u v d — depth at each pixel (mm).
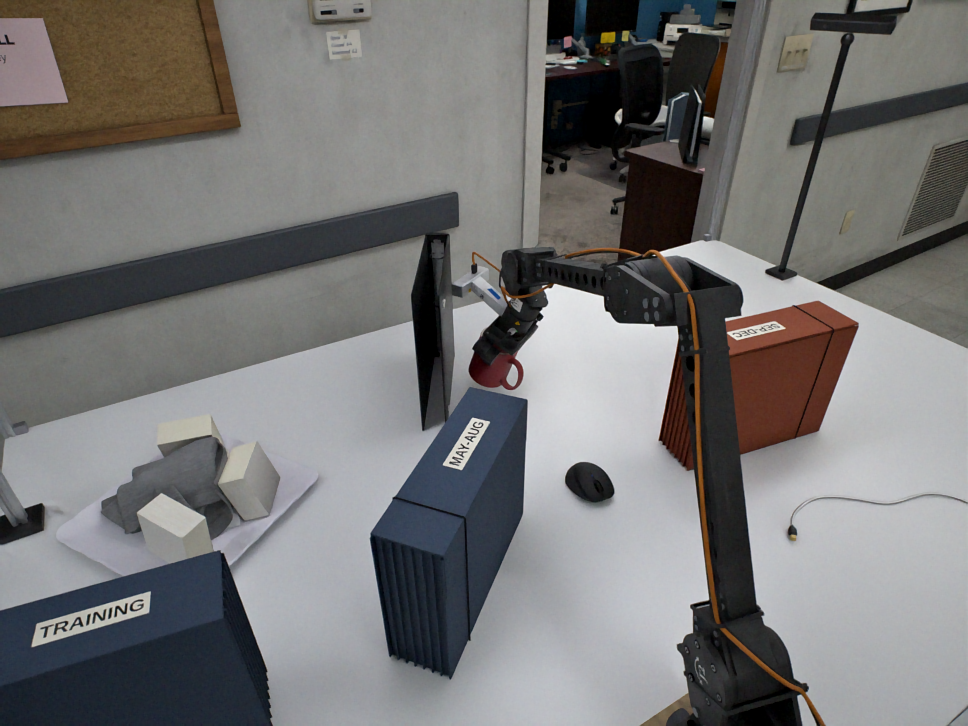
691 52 4619
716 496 596
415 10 1469
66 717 592
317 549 962
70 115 1200
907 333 1472
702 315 583
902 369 1348
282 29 1338
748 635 600
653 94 4114
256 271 1540
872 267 3423
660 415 1226
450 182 1740
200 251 1446
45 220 1271
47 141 1192
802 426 1149
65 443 1178
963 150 3348
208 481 986
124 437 1190
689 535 976
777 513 1012
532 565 933
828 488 1057
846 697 764
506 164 1812
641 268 650
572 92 5672
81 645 575
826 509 1018
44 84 1155
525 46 1667
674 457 1121
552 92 5557
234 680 652
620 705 759
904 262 3584
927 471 1088
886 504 1024
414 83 1551
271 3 1305
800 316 1065
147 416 1243
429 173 1691
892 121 2833
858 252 3259
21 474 1109
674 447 1121
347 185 1582
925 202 3394
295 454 1144
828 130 2564
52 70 1152
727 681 587
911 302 3186
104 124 1236
